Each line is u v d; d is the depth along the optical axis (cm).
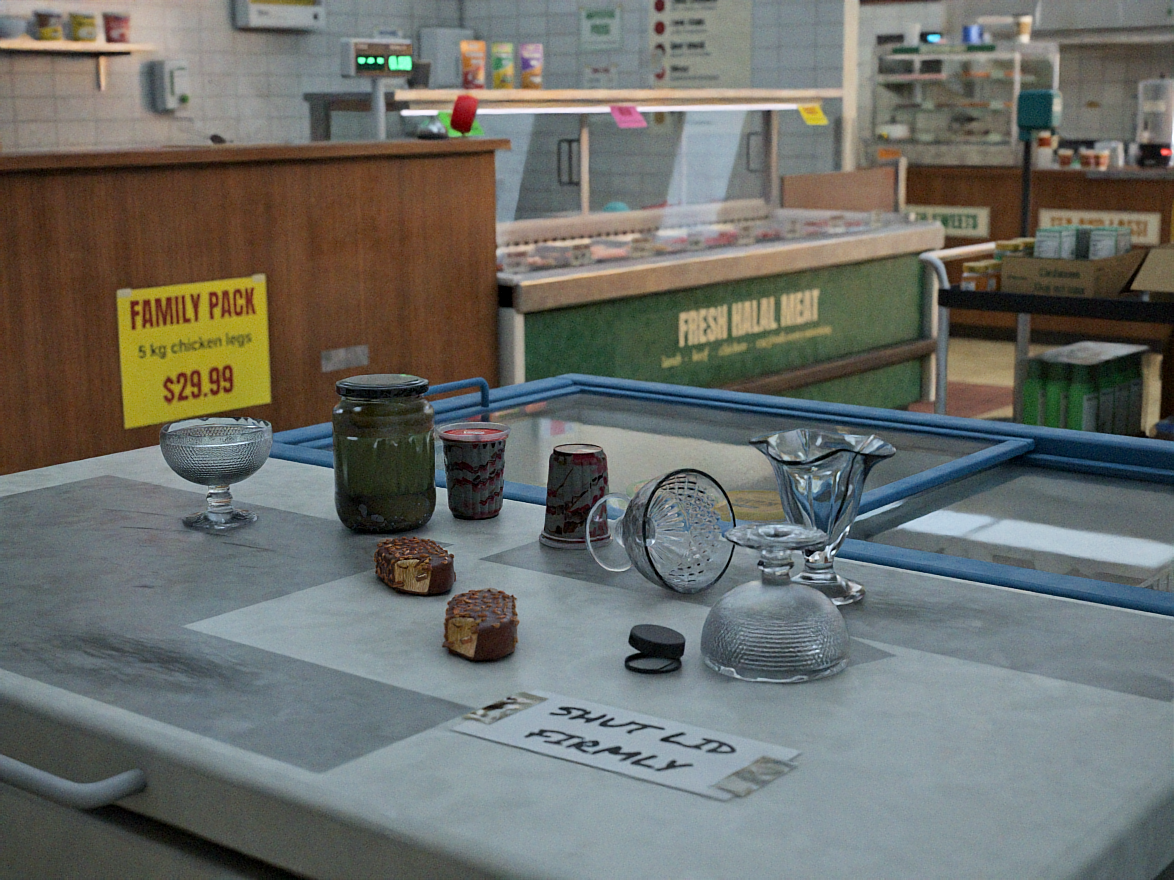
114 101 764.3
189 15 790.9
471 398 242.4
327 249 422.0
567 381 256.9
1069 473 210.1
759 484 238.5
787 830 93.5
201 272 392.6
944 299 365.3
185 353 391.3
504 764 103.2
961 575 151.7
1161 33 1073.9
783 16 808.3
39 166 349.9
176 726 110.0
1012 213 898.1
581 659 122.4
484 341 470.9
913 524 224.5
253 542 155.9
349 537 157.4
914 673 118.8
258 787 102.3
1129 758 103.3
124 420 380.2
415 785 100.1
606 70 875.9
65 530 161.0
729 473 241.3
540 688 116.5
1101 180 866.2
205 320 394.7
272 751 105.6
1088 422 357.7
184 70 780.1
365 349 435.7
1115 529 207.5
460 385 234.4
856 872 88.4
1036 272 359.9
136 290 378.9
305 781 100.9
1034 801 97.1
